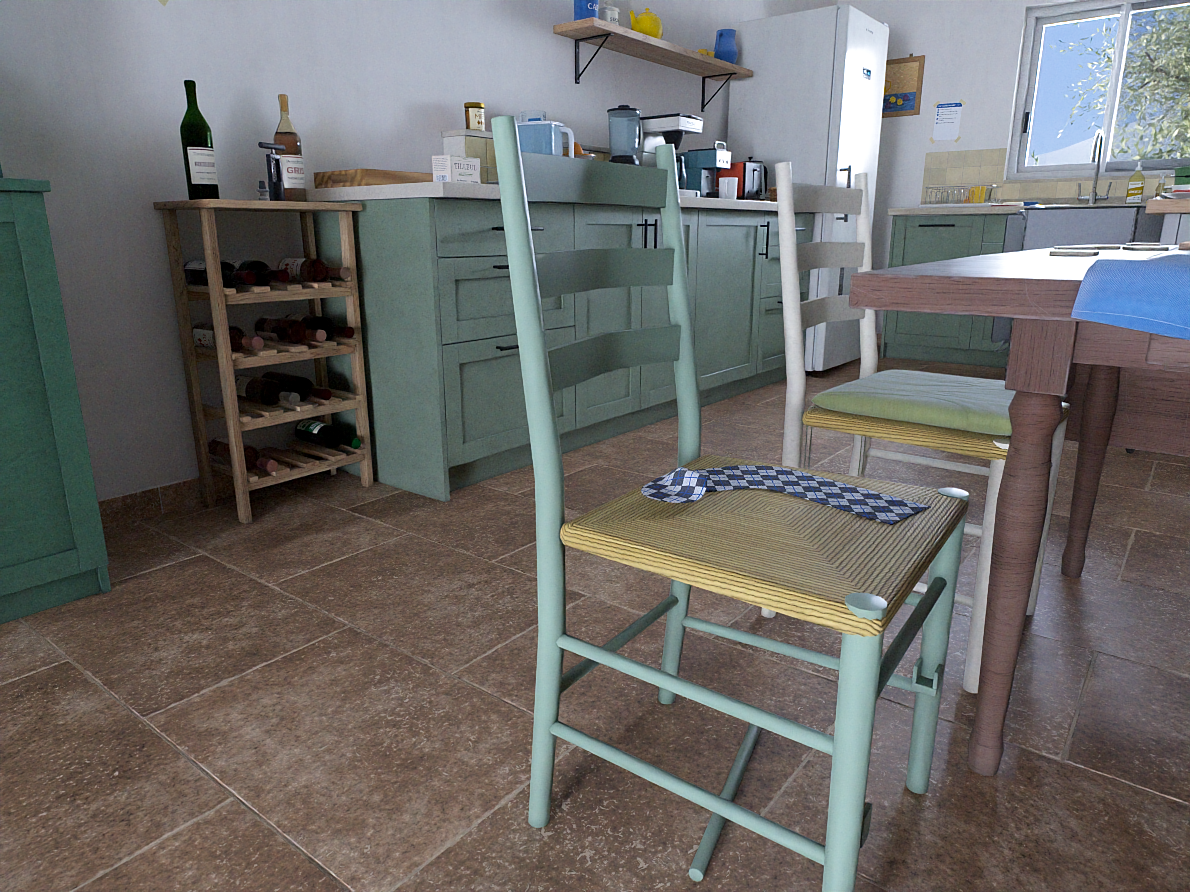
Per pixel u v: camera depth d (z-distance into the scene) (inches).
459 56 111.85
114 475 84.45
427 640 61.08
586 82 133.89
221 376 81.94
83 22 75.76
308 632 62.34
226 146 88.25
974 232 177.07
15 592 64.17
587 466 106.22
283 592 69.45
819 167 159.49
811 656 46.32
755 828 33.18
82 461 65.41
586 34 126.42
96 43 76.87
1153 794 44.23
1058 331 38.26
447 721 50.97
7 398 60.84
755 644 48.17
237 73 87.93
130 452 85.36
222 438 90.60
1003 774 45.89
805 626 63.11
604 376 113.63
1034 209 134.27
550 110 128.09
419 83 107.24
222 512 89.09
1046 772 46.05
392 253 88.78
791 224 56.70
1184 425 67.58
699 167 142.11
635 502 39.01
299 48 93.12
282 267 93.19
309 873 38.92
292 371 99.08
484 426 95.88
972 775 45.81
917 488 41.03
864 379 62.07
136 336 83.98
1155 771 46.11
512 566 74.55
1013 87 186.05
